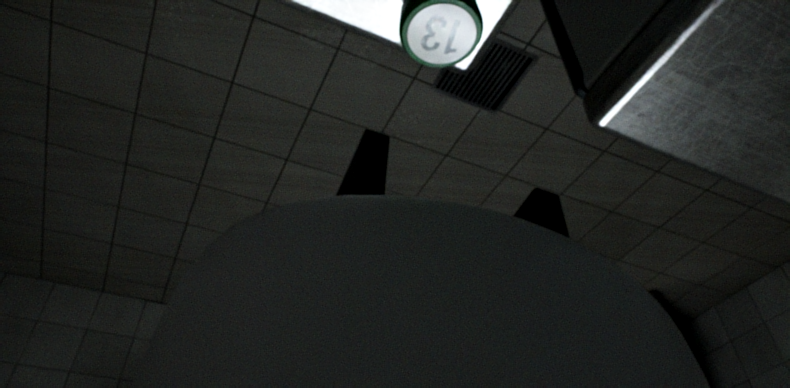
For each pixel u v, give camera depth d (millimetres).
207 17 1276
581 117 1525
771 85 237
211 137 1539
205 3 1251
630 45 242
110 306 2043
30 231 1806
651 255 2003
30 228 1795
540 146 1599
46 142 1536
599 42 262
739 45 222
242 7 1261
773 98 242
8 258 1905
